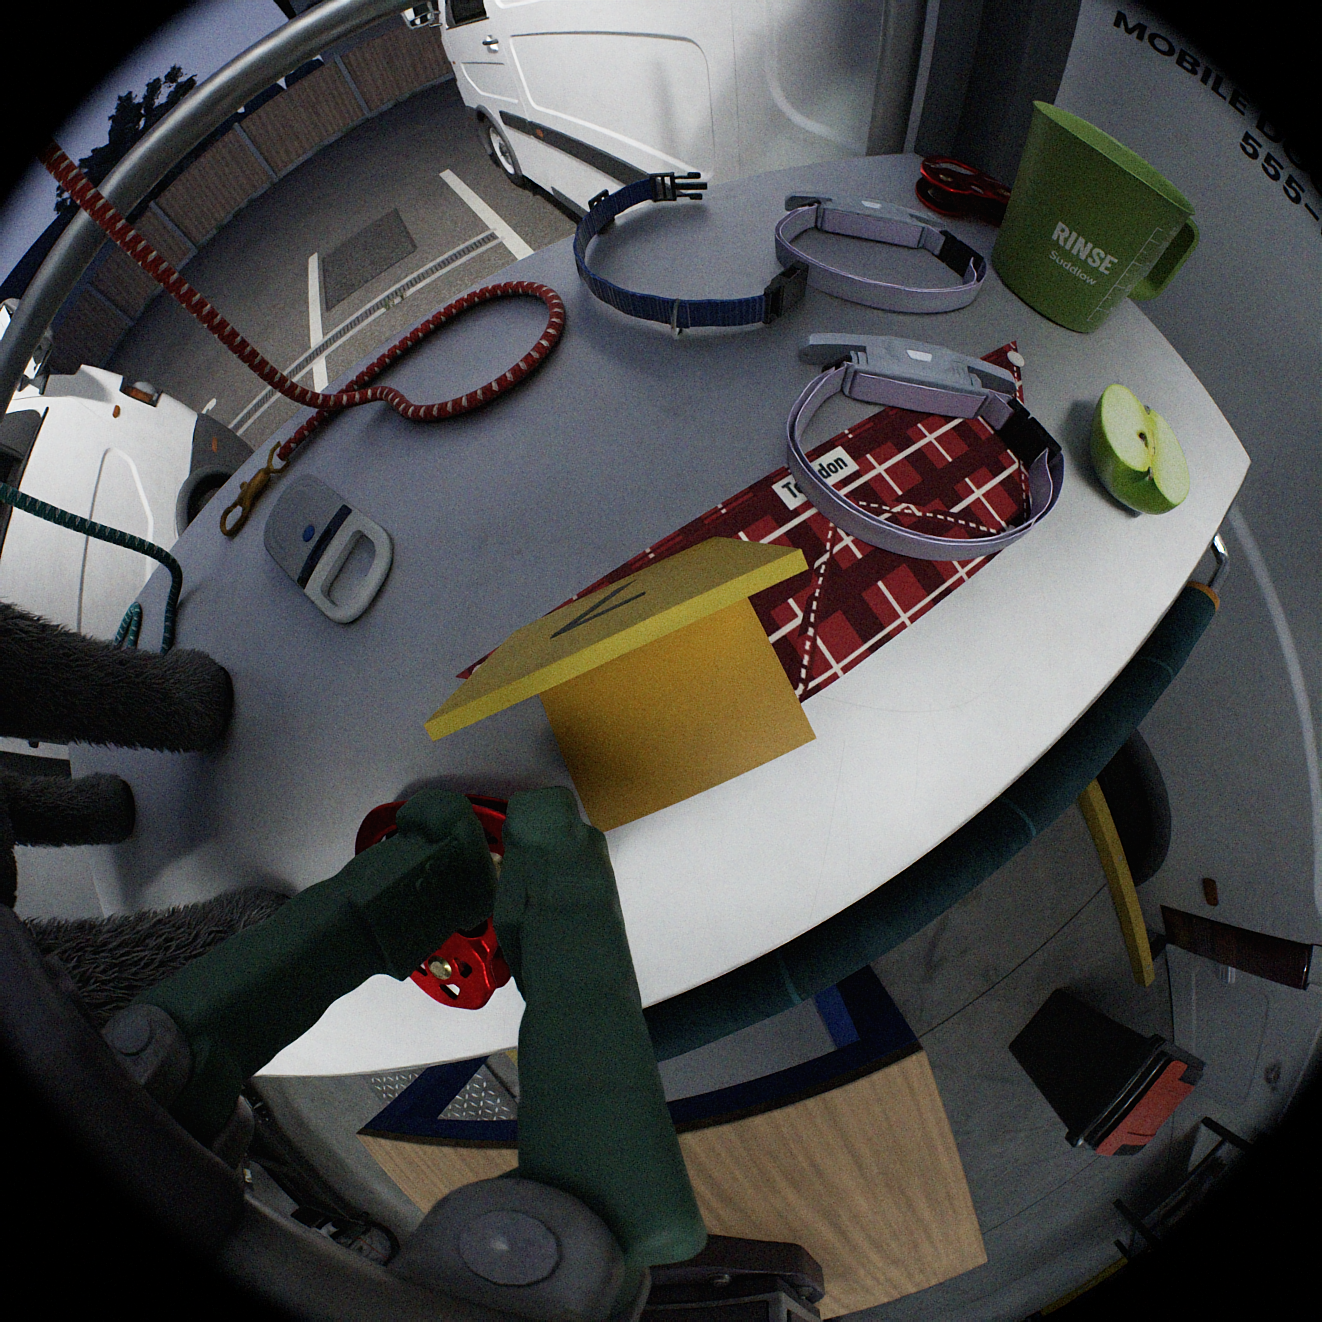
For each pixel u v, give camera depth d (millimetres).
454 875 92
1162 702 580
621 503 230
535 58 927
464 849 96
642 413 240
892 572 207
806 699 200
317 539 239
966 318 236
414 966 75
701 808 196
